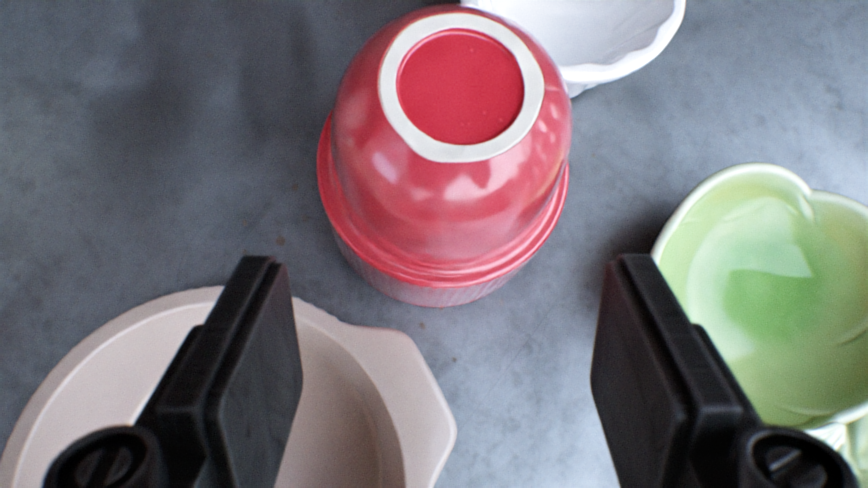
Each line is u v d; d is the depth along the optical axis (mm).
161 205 224
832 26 263
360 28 247
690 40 256
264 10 246
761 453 72
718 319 221
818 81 255
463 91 145
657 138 244
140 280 217
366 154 145
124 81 235
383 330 171
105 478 70
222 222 224
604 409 109
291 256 222
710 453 76
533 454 211
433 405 167
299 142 233
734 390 87
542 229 187
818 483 67
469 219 148
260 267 103
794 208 219
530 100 144
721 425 74
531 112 143
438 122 143
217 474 81
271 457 99
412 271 181
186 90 236
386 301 221
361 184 152
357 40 246
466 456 209
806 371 212
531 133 143
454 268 181
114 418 188
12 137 226
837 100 254
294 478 196
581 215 234
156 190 225
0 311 211
